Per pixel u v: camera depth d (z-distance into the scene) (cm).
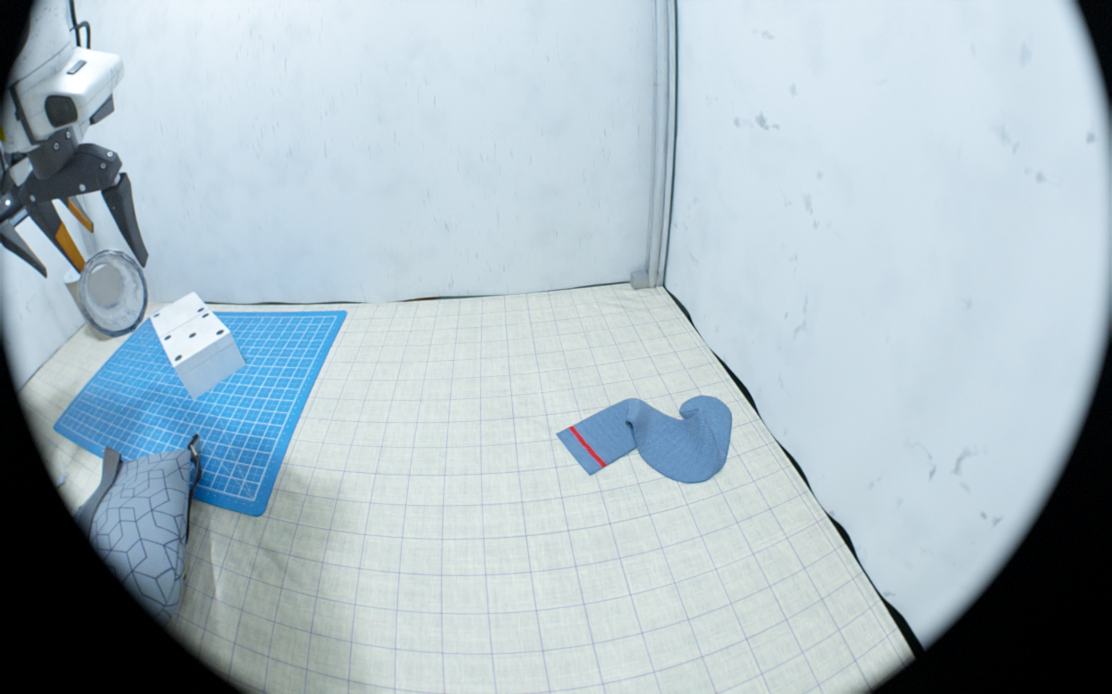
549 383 50.6
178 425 32.1
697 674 13.6
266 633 12.7
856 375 26.6
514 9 55.7
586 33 59.0
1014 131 10.9
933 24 15.7
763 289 43.1
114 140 46.1
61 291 37.5
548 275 73.1
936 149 18.1
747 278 46.2
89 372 32.4
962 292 15.8
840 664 9.4
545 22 57.2
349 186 61.4
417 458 37.6
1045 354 8.1
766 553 23.6
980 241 14.4
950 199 17.1
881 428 21.7
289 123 56.0
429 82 58.6
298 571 20.6
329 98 55.9
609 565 25.6
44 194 10.3
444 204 66.2
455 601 21.6
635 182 69.6
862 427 24.1
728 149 48.0
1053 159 8.3
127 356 40.8
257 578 17.9
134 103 45.8
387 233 65.7
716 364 51.7
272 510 26.4
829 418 29.4
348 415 42.6
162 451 26.9
